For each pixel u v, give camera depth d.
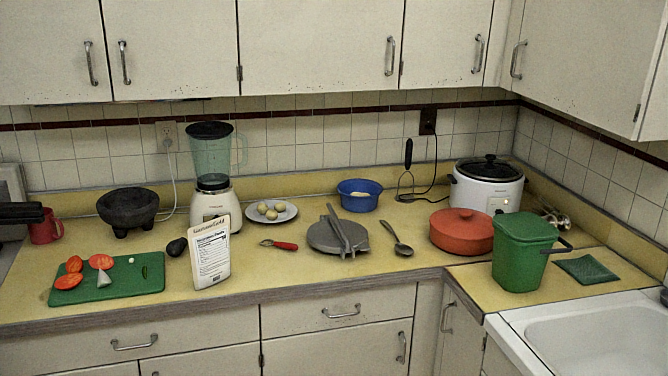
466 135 2.221
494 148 2.284
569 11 1.447
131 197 1.857
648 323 1.513
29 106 1.735
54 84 1.433
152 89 1.506
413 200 2.102
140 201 1.858
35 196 1.837
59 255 1.665
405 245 1.762
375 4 1.581
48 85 1.430
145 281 1.528
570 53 1.457
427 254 1.729
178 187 1.962
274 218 1.898
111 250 1.701
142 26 1.436
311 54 1.588
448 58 1.712
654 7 1.188
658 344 1.498
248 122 1.949
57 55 1.408
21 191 1.774
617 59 1.302
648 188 1.638
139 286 1.505
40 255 1.662
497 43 1.739
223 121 1.924
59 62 1.416
